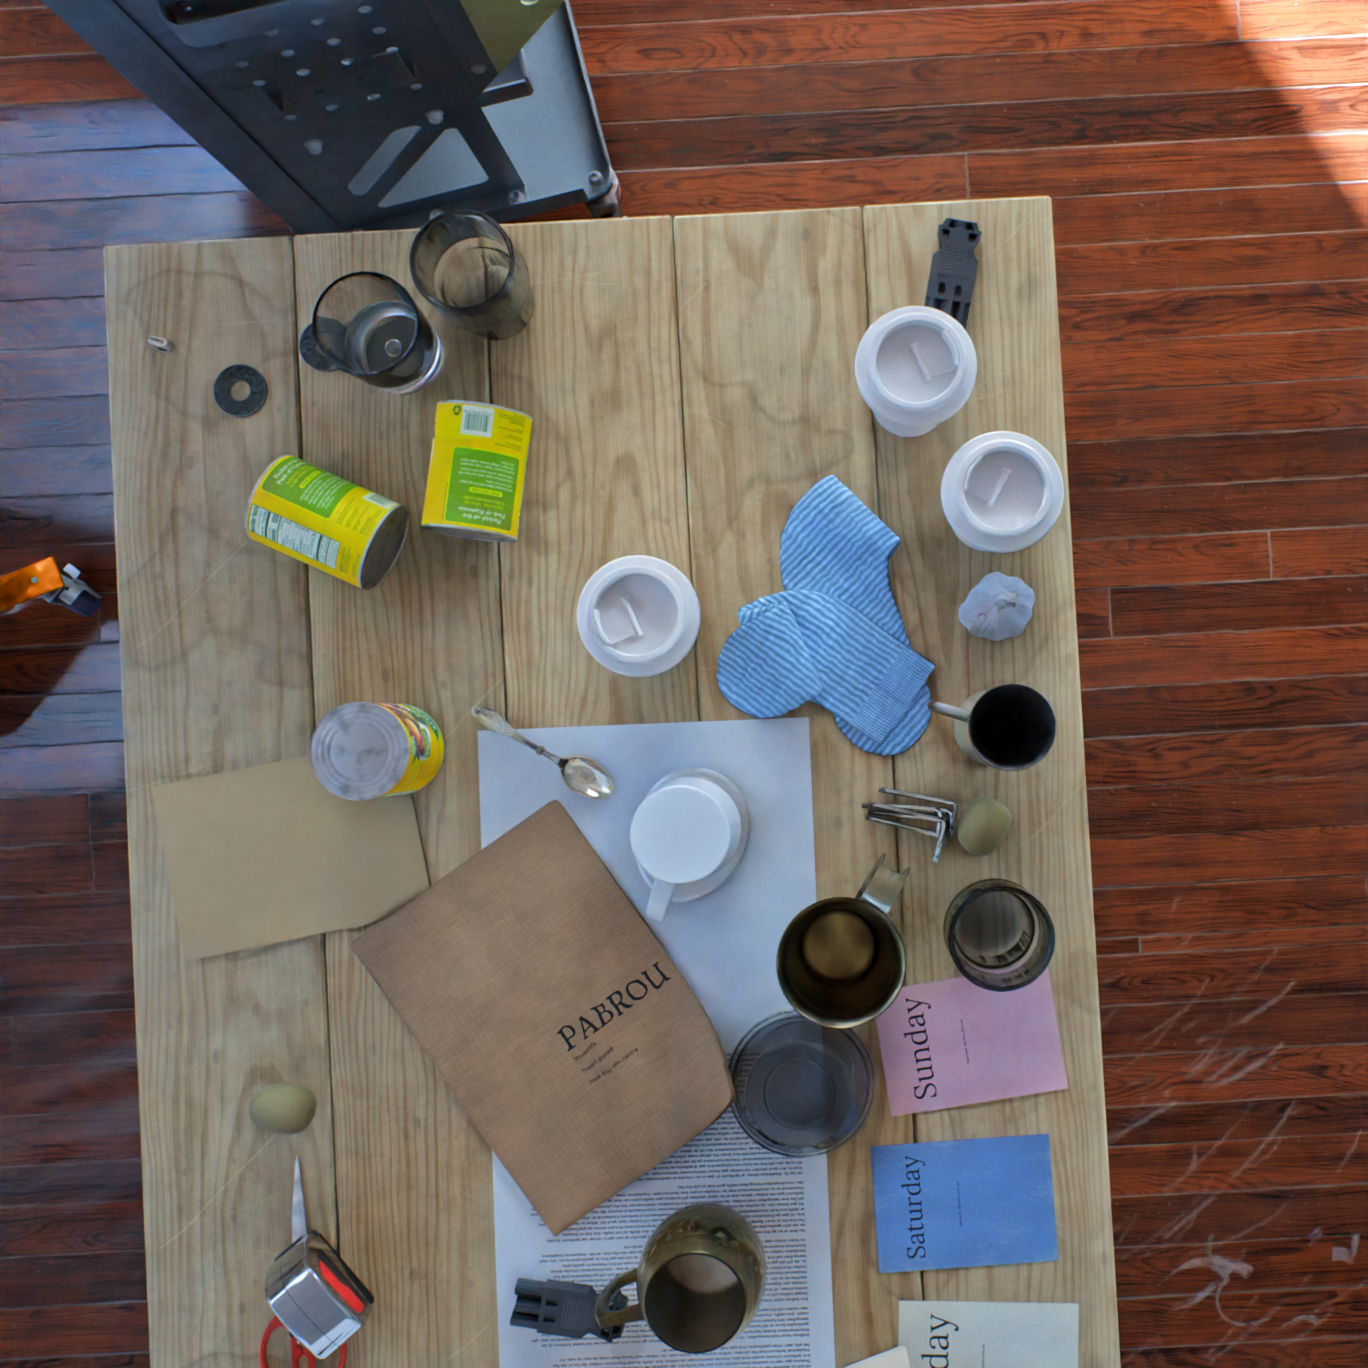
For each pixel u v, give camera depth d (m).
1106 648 1.986
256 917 1.225
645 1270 1.118
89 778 1.980
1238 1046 1.972
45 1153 1.967
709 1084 1.194
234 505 1.238
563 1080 1.220
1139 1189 1.967
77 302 1.997
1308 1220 1.966
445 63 1.525
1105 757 1.983
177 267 1.243
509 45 1.515
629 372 1.241
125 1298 1.962
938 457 1.240
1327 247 2.001
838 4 2.010
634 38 2.008
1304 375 1.997
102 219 2.000
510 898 1.224
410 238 1.244
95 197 2.001
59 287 1.998
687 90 2.006
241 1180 1.223
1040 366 1.242
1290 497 1.992
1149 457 1.994
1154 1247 1.965
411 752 1.135
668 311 1.243
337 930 1.228
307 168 1.679
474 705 1.234
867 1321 1.220
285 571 1.236
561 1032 1.221
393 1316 1.220
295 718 1.233
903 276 1.244
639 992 1.222
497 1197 1.222
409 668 1.234
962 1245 1.221
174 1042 1.226
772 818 1.230
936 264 1.225
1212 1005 1.974
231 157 1.602
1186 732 1.984
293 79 1.482
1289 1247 1.965
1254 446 1.994
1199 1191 1.967
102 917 1.975
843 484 1.239
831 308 1.243
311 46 1.430
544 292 1.243
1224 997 1.974
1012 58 2.008
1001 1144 1.223
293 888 1.226
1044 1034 1.225
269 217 2.001
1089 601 1.988
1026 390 1.241
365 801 1.228
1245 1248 1.965
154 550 1.237
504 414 1.172
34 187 2.001
